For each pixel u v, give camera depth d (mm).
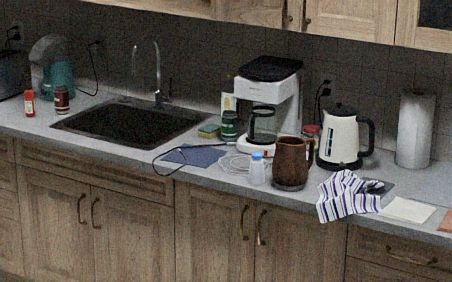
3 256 3934
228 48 3608
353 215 2821
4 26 4266
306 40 3402
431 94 3132
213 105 3741
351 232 2893
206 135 3457
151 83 3885
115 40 3918
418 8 2800
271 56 3399
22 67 3958
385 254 2853
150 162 3222
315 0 2980
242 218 3068
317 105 3468
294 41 3432
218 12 3205
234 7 3162
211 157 3271
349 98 3383
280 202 2959
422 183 3057
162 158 3256
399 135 3183
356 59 3314
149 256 3431
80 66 4081
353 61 3324
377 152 3337
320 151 3193
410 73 3216
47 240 3728
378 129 3358
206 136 3459
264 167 3177
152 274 3456
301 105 3398
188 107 3817
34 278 3854
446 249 2726
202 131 3463
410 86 3232
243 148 3298
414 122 3115
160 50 3715
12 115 3712
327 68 3392
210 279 3297
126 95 3898
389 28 2869
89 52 4024
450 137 3212
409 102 3102
